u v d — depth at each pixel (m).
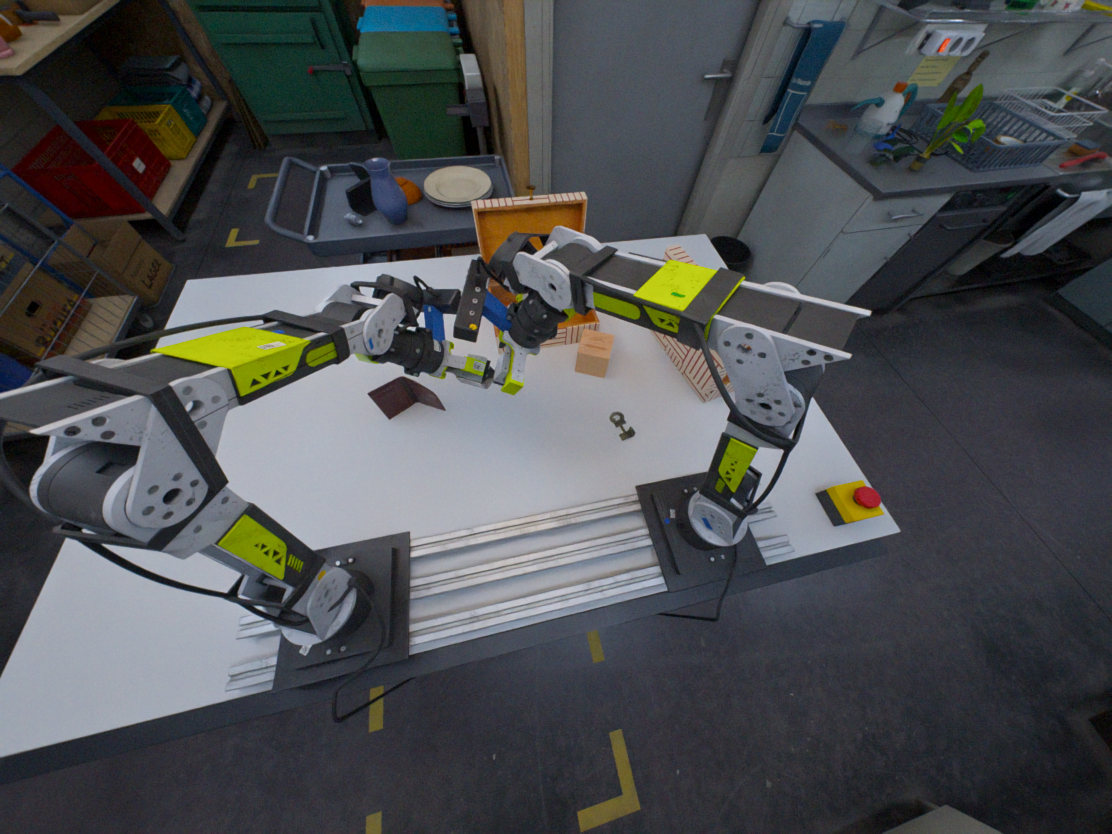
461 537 0.610
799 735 1.207
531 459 0.715
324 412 0.745
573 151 1.593
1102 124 1.812
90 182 2.006
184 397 0.234
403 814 1.066
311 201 1.141
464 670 1.250
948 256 1.857
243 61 2.473
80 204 2.078
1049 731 1.247
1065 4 1.280
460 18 2.975
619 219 1.949
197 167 2.538
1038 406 1.983
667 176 1.799
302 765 1.108
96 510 0.213
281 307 0.888
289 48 2.471
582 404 0.788
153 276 2.028
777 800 1.123
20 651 0.521
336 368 0.803
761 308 0.282
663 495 0.639
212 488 0.264
